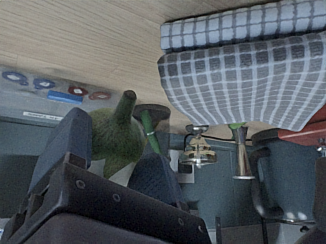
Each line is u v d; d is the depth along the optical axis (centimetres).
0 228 34.9
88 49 26.9
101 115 16.1
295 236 83.9
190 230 12.9
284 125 29.7
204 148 52.5
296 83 19.2
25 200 11.9
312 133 36.0
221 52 19.0
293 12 17.9
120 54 27.9
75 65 30.3
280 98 22.7
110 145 15.2
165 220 11.9
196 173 67.0
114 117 15.7
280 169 57.7
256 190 55.8
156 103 43.1
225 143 76.1
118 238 9.0
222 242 66.1
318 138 39.3
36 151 46.9
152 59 28.9
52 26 23.2
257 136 62.8
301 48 16.9
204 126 54.6
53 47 26.6
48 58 28.8
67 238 7.6
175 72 20.1
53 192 8.9
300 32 18.4
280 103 23.5
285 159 57.1
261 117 31.2
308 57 16.9
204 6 20.7
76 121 13.2
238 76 19.0
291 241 82.1
